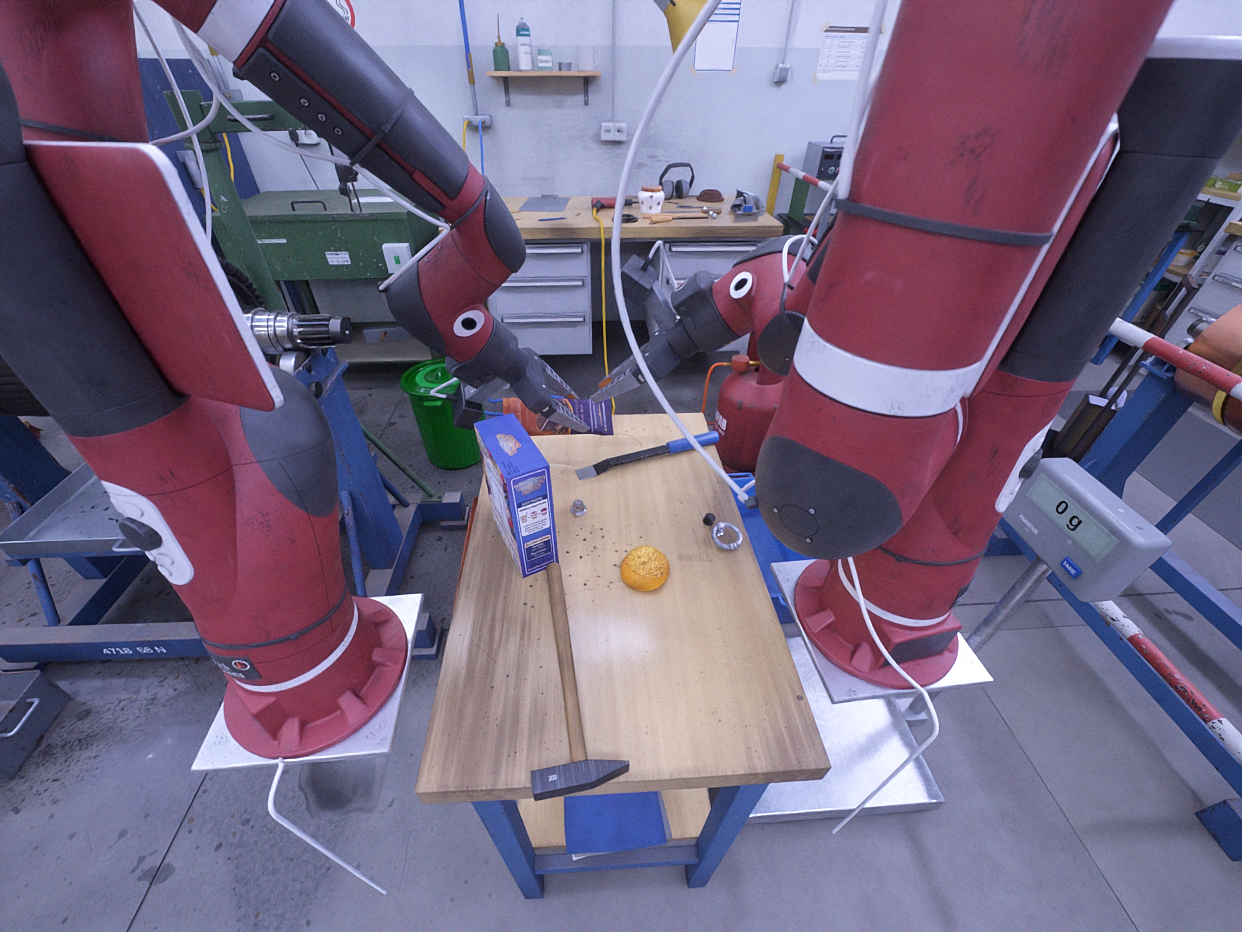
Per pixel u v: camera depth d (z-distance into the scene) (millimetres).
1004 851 1110
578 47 2249
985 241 227
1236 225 2395
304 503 441
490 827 703
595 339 3228
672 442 959
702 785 548
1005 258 232
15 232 261
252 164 2554
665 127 2557
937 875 1077
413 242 2229
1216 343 1182
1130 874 1072
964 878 1073
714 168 2690
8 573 1717
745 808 711
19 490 1306
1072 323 364
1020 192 214
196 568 406
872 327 268
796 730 566
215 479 392
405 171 469
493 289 616
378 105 424
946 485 480
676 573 743
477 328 639
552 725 570
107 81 419
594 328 3249
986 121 204
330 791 1204
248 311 1090
